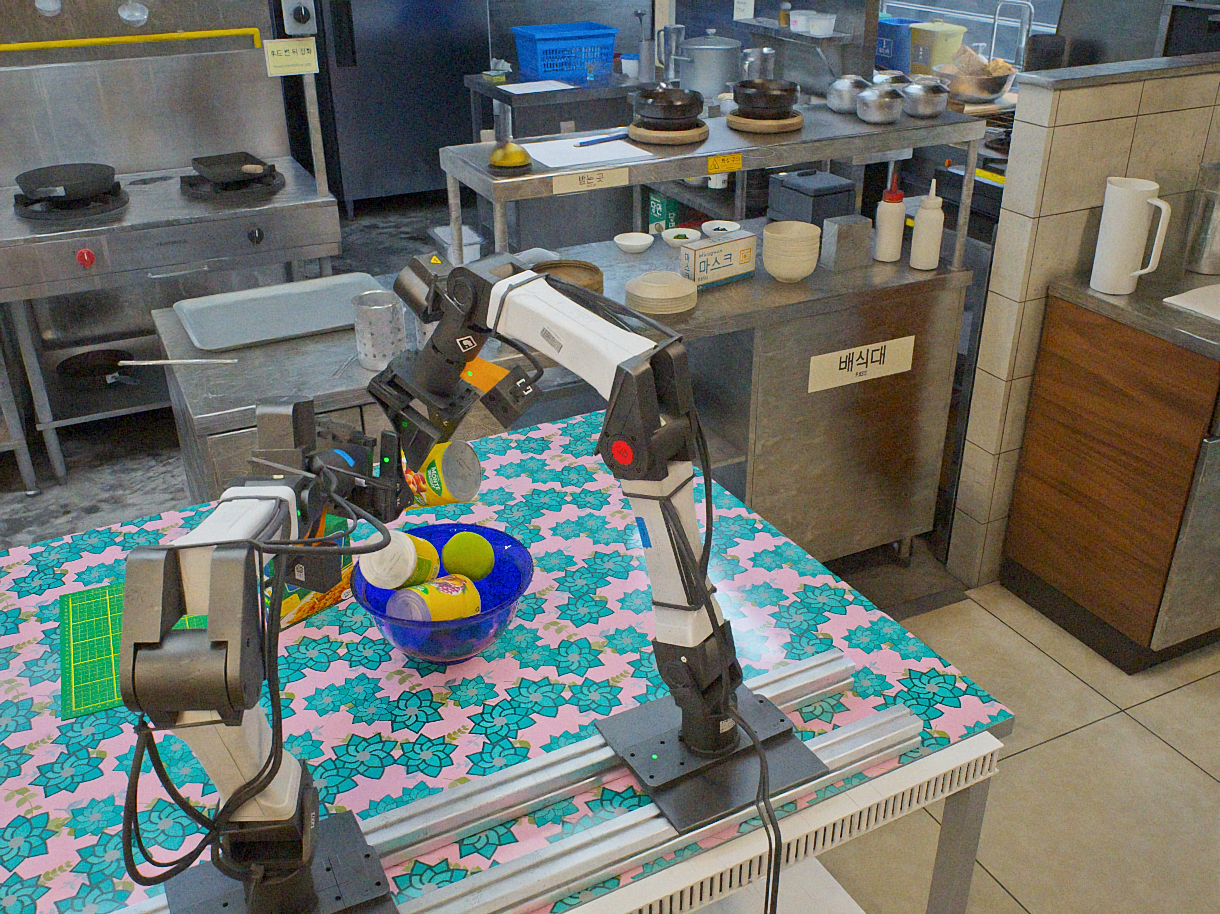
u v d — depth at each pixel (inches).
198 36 149.28
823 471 110.60
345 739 55.19
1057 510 110.39
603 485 77.29
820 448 109.16
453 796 49.56
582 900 46.53
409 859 48.52
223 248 136.51
